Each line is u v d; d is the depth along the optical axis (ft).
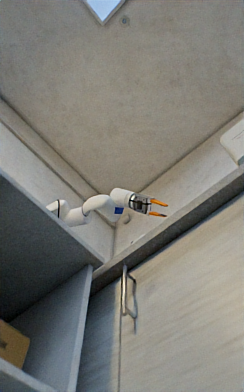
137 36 7.462
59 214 4.948
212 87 8.044
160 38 7.483
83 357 2.584
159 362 1.988
